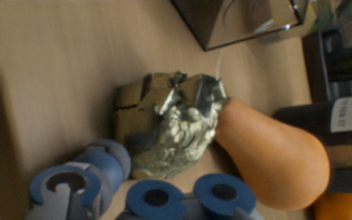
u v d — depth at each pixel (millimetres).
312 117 352
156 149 195
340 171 333
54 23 187
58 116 183
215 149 294
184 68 272
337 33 549
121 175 173
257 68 371
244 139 271
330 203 412
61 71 187
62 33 190
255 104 359
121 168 176
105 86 209
